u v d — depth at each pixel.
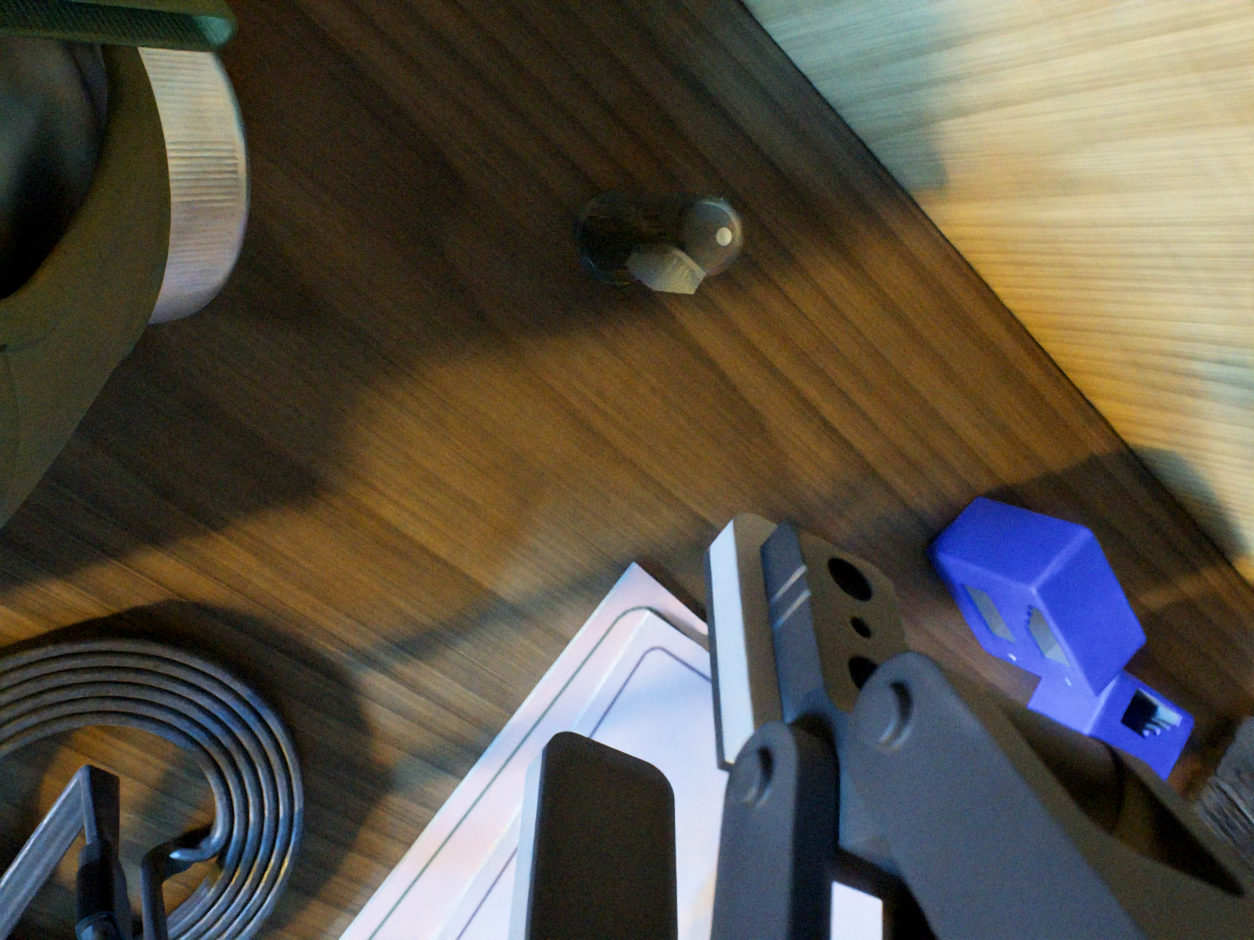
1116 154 0.265
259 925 0.282
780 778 0.100
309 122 0.262
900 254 0.345
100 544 0.258
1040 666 0.362
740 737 0.112
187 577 0.268
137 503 0.260
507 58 0.280
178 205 0.197
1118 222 0.289
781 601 0.126
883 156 0.334
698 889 0.348
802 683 0.114
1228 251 0.271
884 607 0.128
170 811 0.276
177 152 0.194
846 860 0.099
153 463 0.260
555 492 0.307
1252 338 0.298
